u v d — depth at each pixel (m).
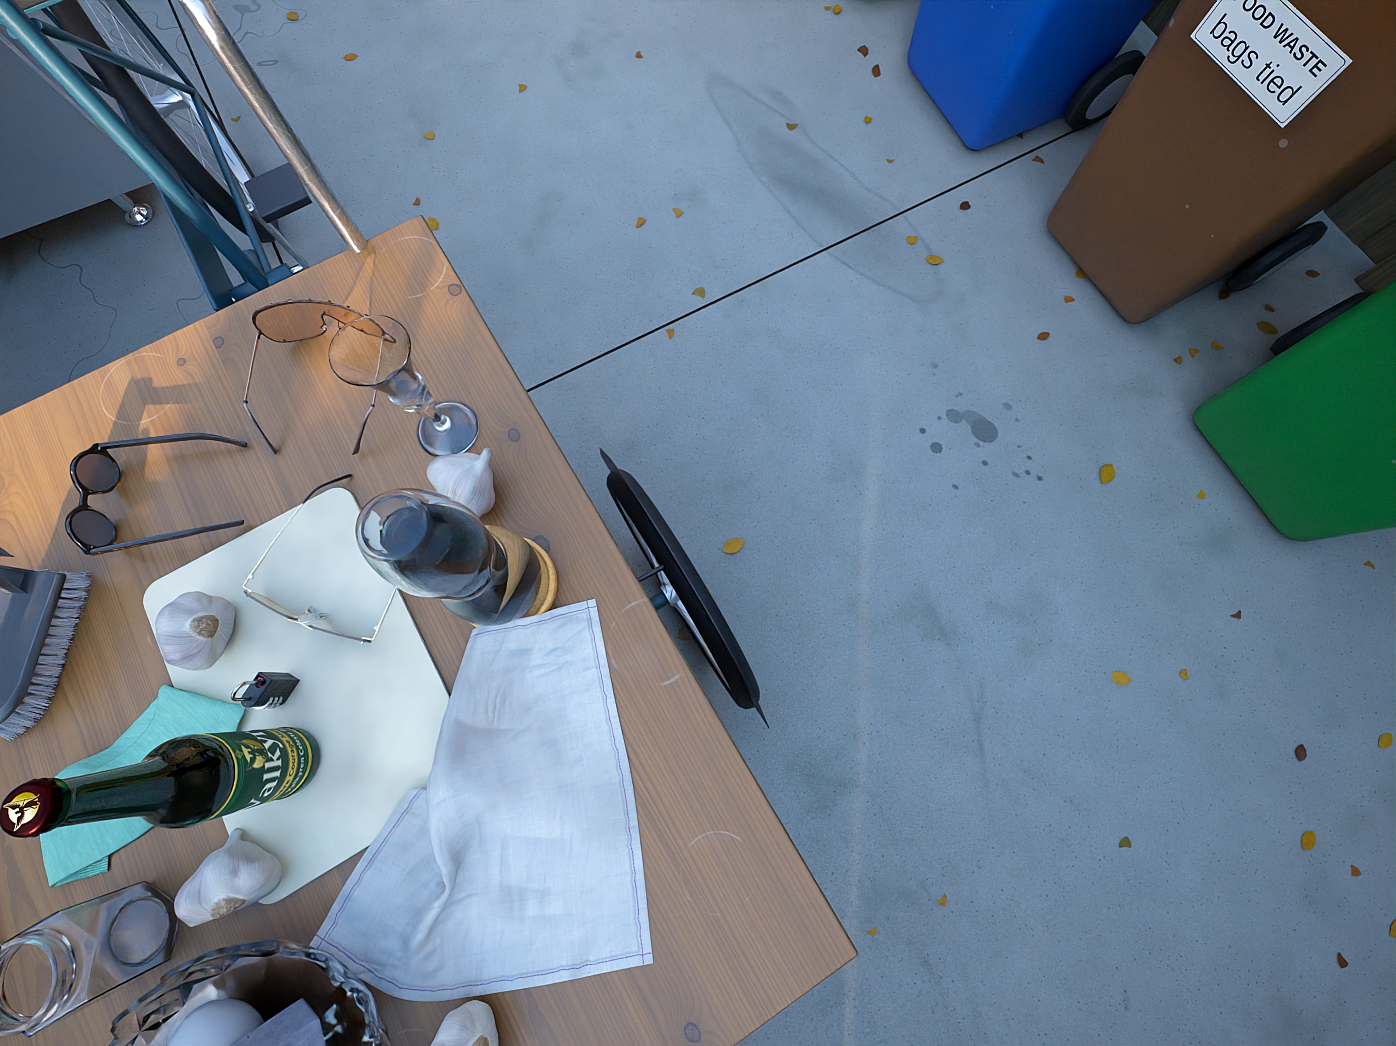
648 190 1.688
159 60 1.494
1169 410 1.523
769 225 1.660
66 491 0.631
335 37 1.827
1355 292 1.610
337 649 0.587
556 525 0.623
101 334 1.571
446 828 0.522
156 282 1.610
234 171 1.621
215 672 0.581
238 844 0.519
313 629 0.570
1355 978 1.211
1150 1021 1.192
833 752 1.317
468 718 0.559
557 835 0.546
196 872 0.498
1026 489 1.469
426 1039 0.510
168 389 0.660
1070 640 1.378
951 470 1.481
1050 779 1.304
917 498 1.463
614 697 0.580
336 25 1.839
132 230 1.652
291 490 0.632
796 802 1.291
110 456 0.625
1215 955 1.221
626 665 0.587
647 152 1.721
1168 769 1.309
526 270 1.622
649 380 1.541
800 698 1.345
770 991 0.519
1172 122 1.219
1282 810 1.289
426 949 0.519
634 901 0.535
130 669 0.586
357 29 1.835
